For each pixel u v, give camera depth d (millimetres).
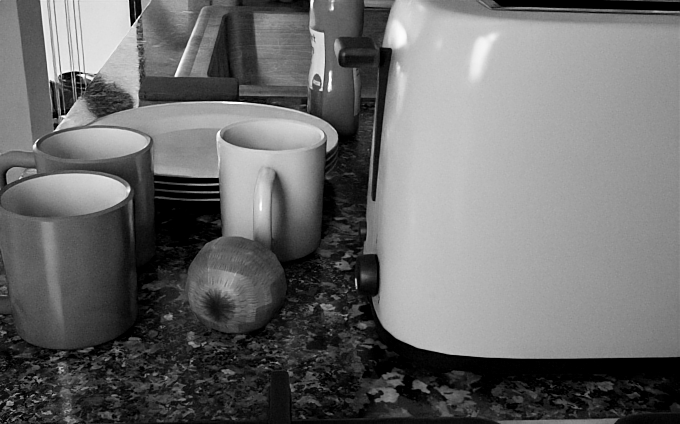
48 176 485
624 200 413
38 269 440
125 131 565
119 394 431
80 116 850
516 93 391
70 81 3247
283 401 351
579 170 405
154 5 1421
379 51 456
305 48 1424
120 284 464
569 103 393
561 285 429
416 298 442
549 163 403
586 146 401
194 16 1348
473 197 411
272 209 550
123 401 426
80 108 875
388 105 453
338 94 796
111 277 456
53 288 444
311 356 470
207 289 459
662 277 432
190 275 469
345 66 443
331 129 733
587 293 432
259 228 516
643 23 389
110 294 460
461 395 442
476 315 436
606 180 408
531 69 387
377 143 475
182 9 1398
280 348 476
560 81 389
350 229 627
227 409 423
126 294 471
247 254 464
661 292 436
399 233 439
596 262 425
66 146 560
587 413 432
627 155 404
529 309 434
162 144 720
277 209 550
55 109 3299
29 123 1748
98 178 489
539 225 415
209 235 607
